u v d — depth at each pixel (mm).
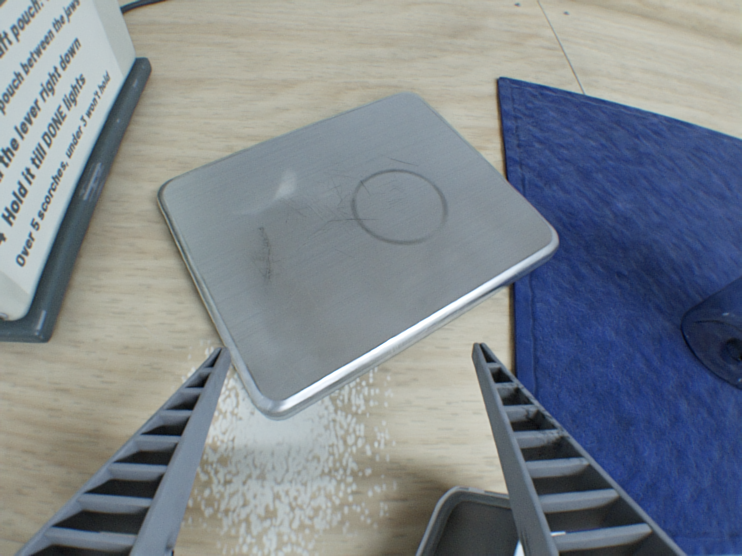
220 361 140
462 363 224
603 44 409
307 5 392
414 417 209
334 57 349
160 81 320
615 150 315
